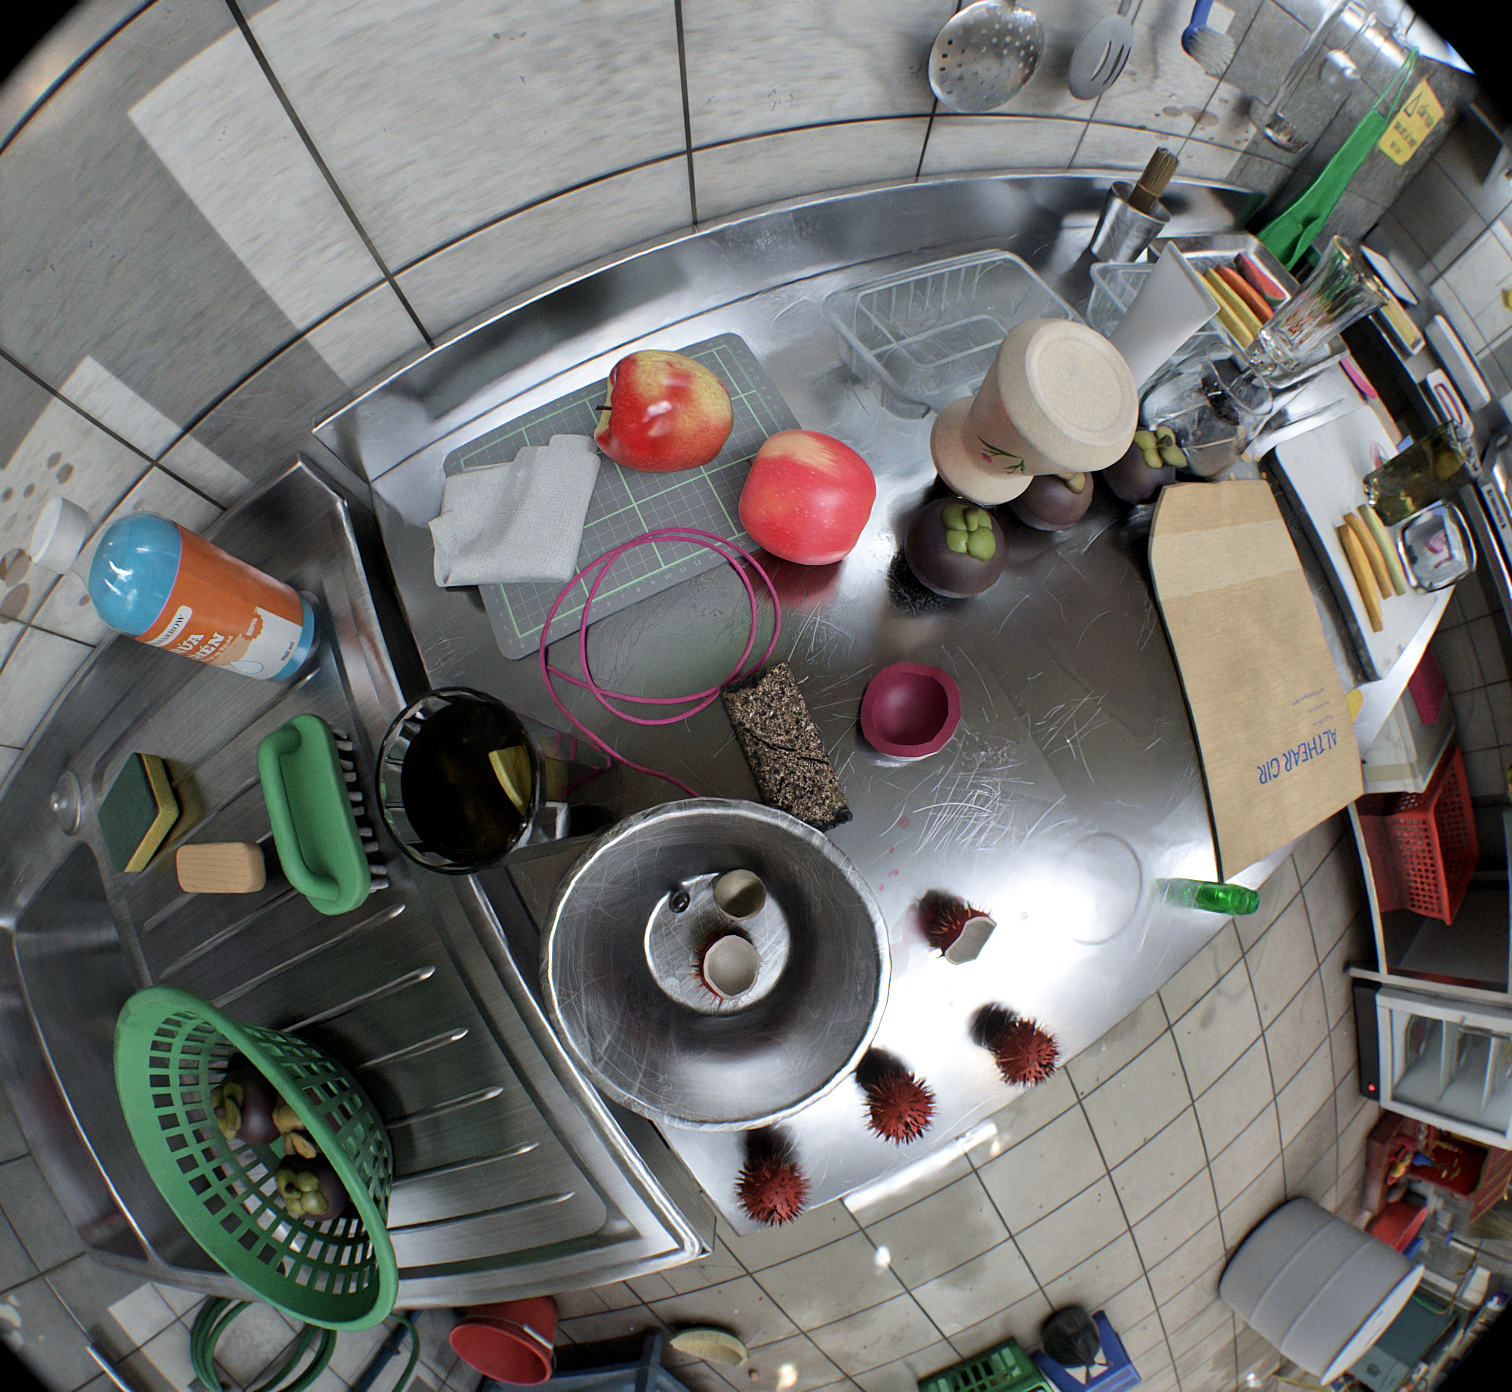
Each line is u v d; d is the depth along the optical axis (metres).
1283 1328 0.487
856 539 0.315
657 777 0.343
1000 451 0.249
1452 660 0.828
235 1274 0.177
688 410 0.306
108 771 0.347
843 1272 1.005
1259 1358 0.723
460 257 0.265
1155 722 0.347
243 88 0.085
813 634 0.356
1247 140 0.291
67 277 0.091
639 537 0.360
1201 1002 1.098
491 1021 0.318
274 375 0.255
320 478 0.340
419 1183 0.300
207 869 0.301
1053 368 0.201
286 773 0.310
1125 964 0.322
